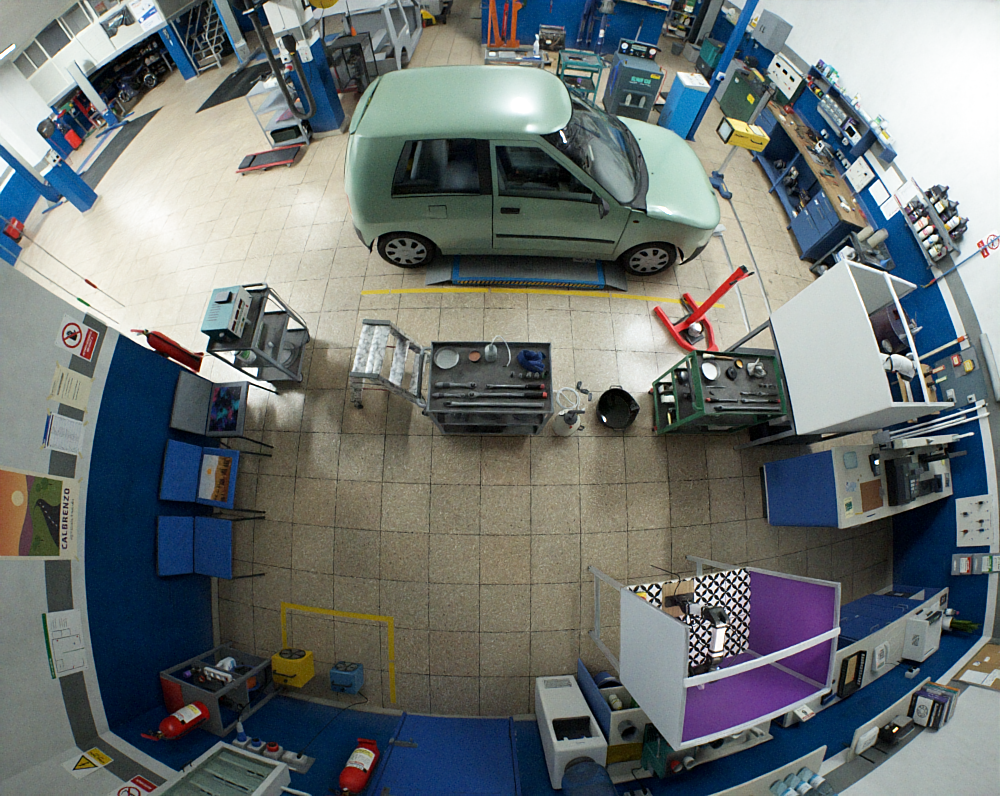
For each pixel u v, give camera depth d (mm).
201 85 4947
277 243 3418
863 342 1509
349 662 2342
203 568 2098
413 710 2283
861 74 1987
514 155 3166
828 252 3185
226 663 2051
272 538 2619
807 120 3254
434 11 4982
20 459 864
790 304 2122
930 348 2218
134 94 5183
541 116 2036
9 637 523
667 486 2827
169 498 1977
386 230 2722
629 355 3133
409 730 2034
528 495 2790
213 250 3412
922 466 1928
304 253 3375
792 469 2420
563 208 2526
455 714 2287
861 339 1523
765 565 2637
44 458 1033
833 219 2886
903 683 1259
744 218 3726
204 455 2332
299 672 2093
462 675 2387
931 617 1414
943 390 2070
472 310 3209
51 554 977
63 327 1149
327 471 2791
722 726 1071
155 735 983
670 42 5451
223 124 4244
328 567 2582
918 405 1334
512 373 2152
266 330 2605
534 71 2234
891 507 1850
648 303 3290
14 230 3587
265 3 1914
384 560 2620
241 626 2385
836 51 2154
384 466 2819
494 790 1427
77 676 863
